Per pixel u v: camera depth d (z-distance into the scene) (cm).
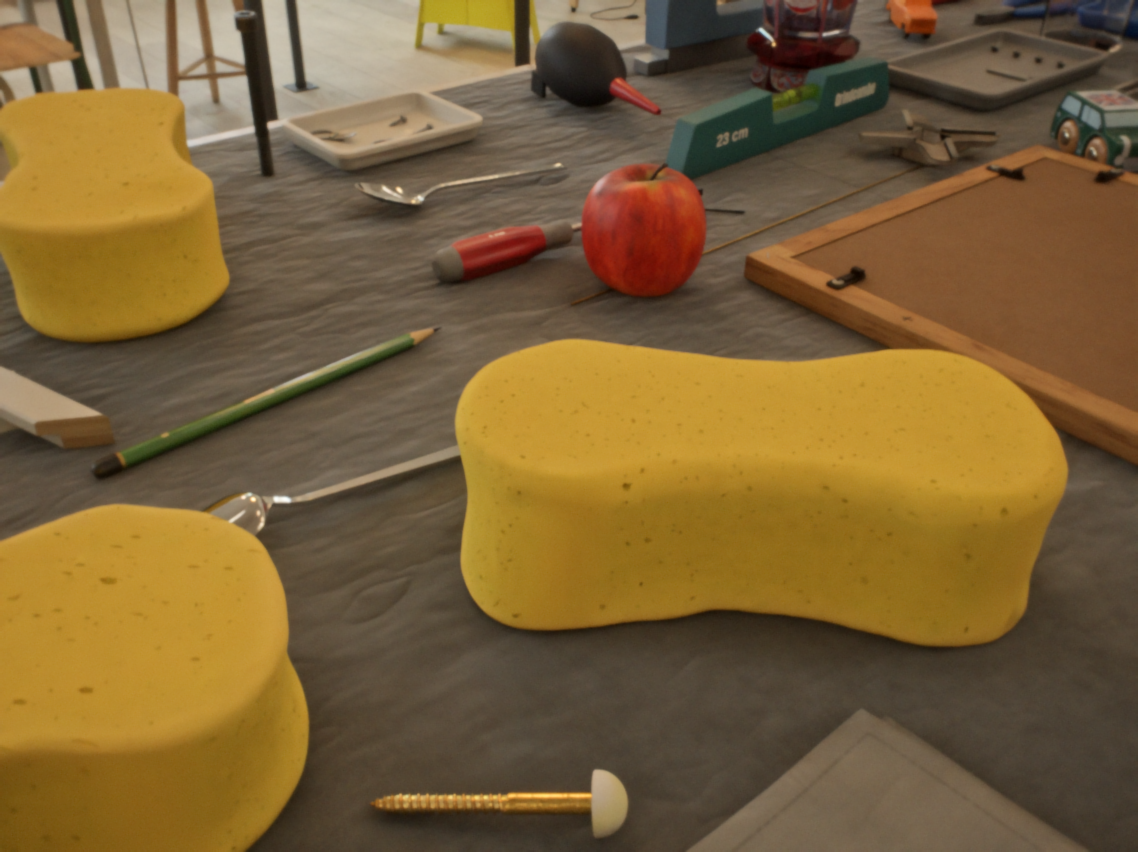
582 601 37.0
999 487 34.4
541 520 35.4
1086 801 32.4
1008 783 32.9
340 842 30.9
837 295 55.4
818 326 55.8
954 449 36.0
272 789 30.5
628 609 37.7
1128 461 46.3
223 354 52.7
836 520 35.7
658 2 87.9
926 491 34.3
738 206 68.3
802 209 68.0
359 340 54.0
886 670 36.5
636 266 55.4
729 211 67.3
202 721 26.4
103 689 27.1
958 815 31.0
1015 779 33.0
